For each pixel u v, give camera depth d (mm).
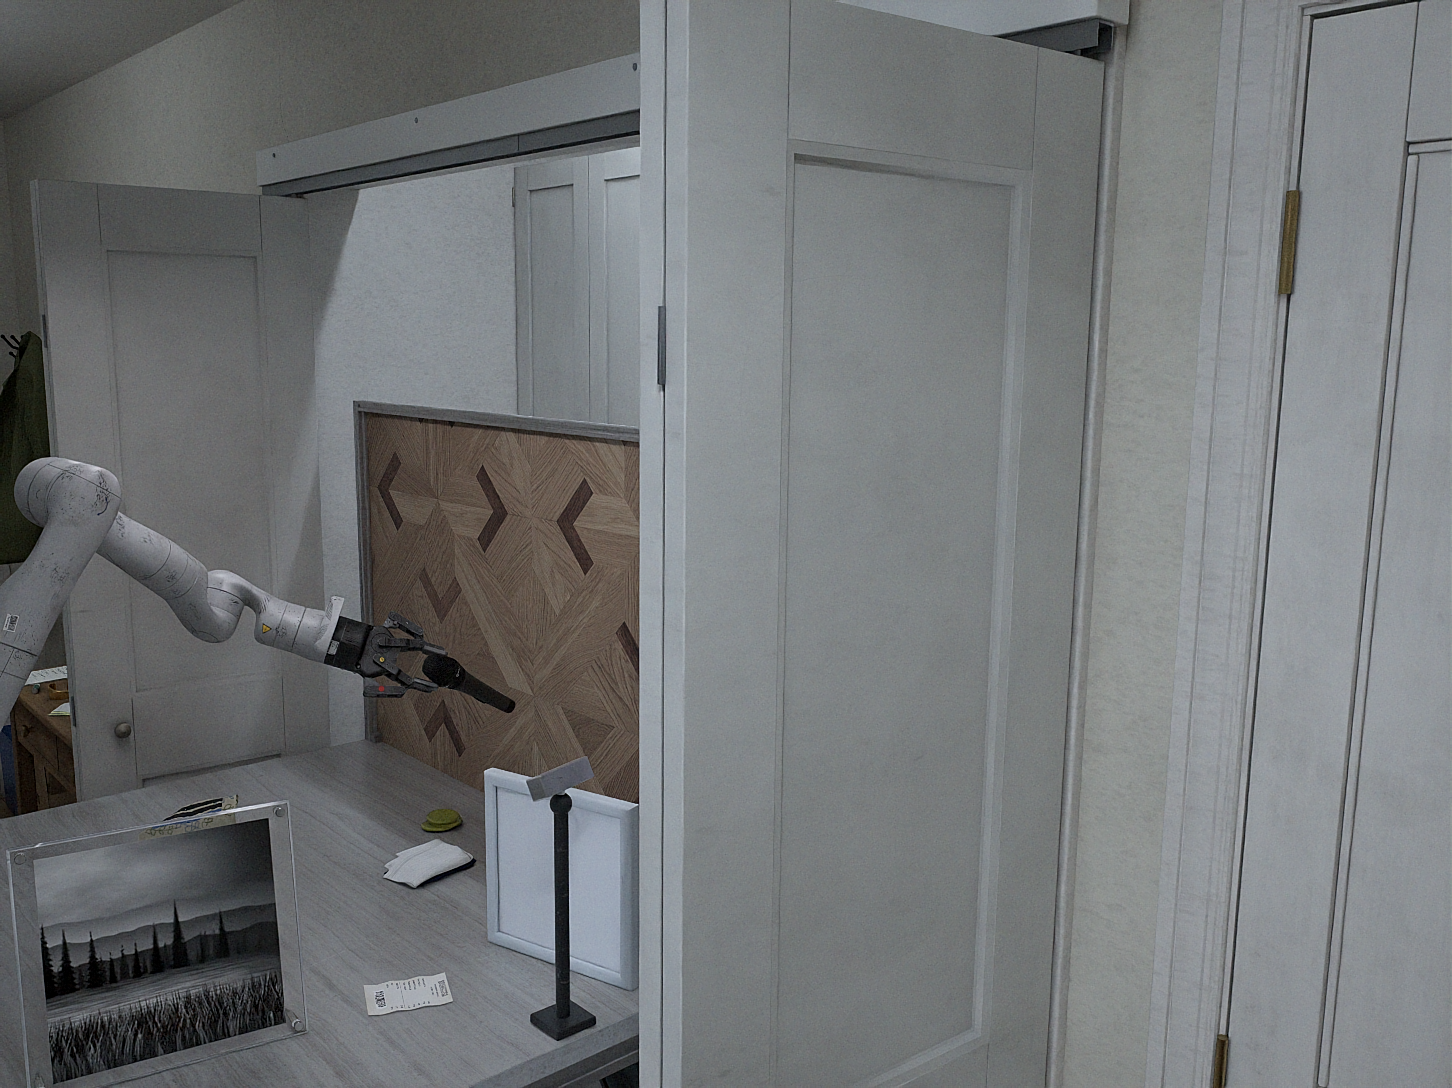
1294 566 1144
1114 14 1176
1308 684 1145
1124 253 1240
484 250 2983
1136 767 1287
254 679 2632
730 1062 1092
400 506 2513
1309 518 1129
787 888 1119
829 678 1114
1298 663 1150
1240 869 1216
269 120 2727
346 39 2422
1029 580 1246
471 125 1981
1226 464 1172
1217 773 1211
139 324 2414
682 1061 1058
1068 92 1182
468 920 1871
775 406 1021
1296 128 1104
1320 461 1117
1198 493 1188
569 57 1891
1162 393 1224
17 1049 1524
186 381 2479
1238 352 1153
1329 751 1137
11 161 4379
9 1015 1598
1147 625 1261
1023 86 1144
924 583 1171
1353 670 1115
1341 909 1150
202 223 2447
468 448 2301
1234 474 1167
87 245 2333
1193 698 1218
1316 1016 1171
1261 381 1143
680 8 926
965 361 1163
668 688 1020
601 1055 1605
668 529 1000
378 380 2851
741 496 1013
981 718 1247
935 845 1232
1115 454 1269
